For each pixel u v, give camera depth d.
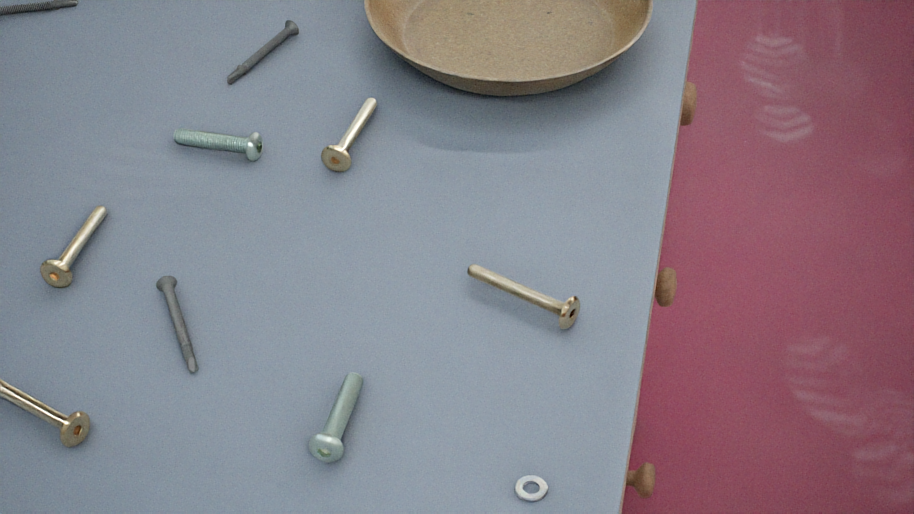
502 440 0.630
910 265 1.970
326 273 0.704
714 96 2.239
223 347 0.670
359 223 0.729
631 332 0.674
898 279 1.951
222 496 0.610
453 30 0.839
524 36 0.834
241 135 0.780
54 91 0.810
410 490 0.611
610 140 0.774
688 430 1.770
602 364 0.660
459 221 0.730
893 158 2.131
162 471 0.619
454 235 0.722
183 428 0.636
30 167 0.763
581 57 0.819
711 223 2.034
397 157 0.766
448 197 0.743
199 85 0.812
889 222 2.032
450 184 0.750
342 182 0.752
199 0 0.872
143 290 0.697
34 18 0.861
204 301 0.691
